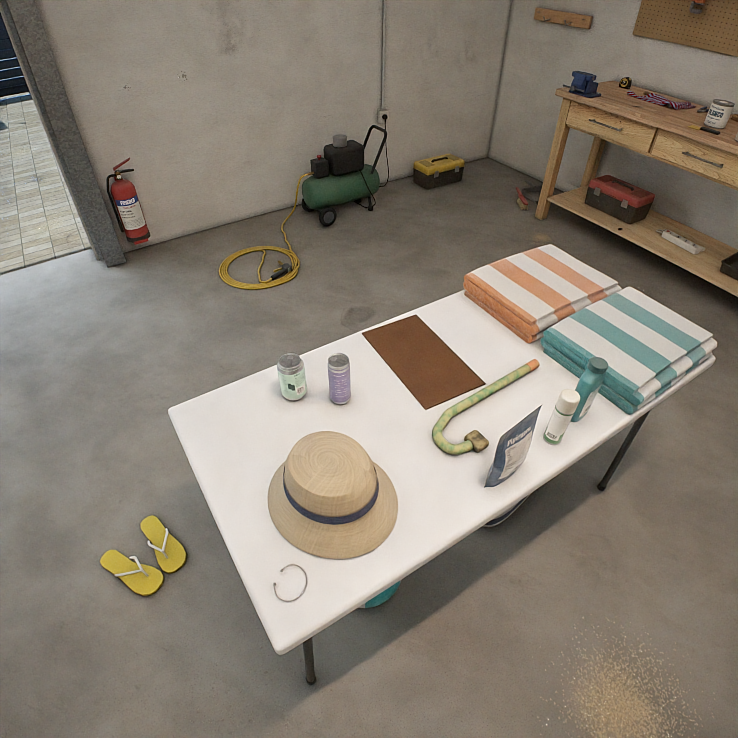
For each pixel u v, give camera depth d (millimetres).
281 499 953
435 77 3689
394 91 3575
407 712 1317
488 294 1445
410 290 2853
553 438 1087
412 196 3828
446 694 1350
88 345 2491
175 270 3025
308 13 2919
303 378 1168
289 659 1420
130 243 3186
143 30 2514
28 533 1707
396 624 1497
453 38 3563
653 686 1348
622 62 3113
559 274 1490
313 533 902
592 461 1953
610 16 3051
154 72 2668
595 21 3149
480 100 4059
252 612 1522
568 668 1394
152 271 3019
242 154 3245
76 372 2340
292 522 922
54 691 1334
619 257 3155
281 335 2547
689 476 1892
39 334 2560
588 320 1320
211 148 3108
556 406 1039
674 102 2681
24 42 2164
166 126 2879
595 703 1322
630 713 1299
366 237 3327
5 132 5340
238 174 3315
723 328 2603
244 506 987
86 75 2496
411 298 2793
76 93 2520
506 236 3348
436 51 3556
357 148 3276
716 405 2176
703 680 1352
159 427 2086
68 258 3153
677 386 1248
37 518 1753
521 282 1457
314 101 3293
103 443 2019
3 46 6195
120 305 2752
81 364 2383
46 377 2313
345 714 1314
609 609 1519
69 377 2314
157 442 2025
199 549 1678
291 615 829
